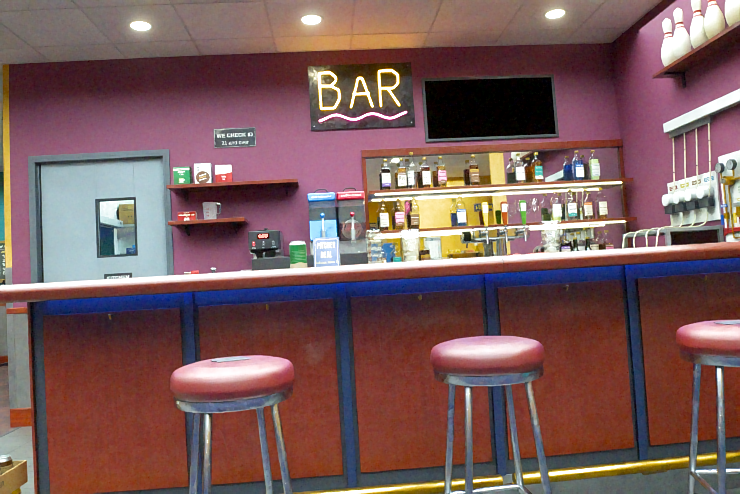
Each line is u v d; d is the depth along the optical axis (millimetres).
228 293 2407
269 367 1678
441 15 4340
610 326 2503
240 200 4757
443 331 2450
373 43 4797
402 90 4896
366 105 4866
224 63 4818
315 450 2382
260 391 1629
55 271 4644
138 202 4725
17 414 4521
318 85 4848
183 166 4741
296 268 2159
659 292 2528
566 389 2472
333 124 4836
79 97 4716
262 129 4806
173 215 4711
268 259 2496
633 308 2509
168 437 2344
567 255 2212
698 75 3911
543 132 4967
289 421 2382
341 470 2384
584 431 2466
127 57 4742
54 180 4688
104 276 4666
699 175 3945
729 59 3595
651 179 4573
